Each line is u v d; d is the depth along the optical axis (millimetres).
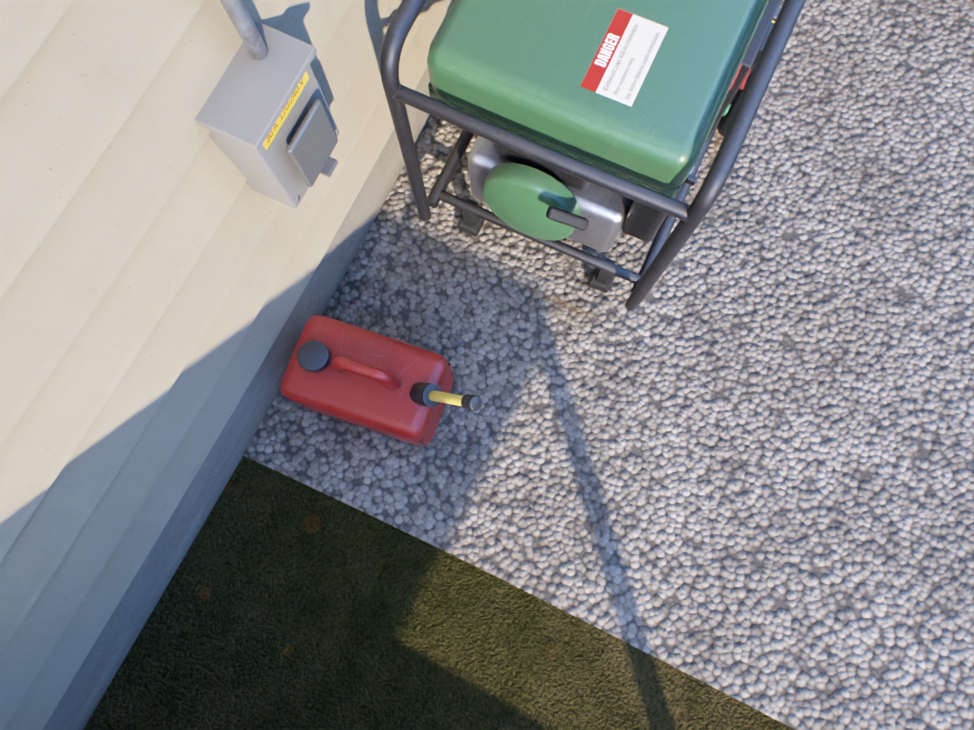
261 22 810
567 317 1388
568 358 1365
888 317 1390
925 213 1448
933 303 1398
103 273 736
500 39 897
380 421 1134
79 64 609
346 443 1319
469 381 1352
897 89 1521
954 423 1337
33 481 782
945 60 1539
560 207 1090
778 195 1458
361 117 1166
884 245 1430
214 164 842
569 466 1310
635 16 906
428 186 1460
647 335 1379
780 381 1356
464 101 950
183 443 1077
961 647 1237
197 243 868
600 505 1292
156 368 910
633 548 1273
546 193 1072
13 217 607
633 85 880
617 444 1322
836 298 1400
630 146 879
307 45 794
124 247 748
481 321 1384
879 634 1241
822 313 1392
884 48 1547
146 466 996
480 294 1399
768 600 1253
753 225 1441
